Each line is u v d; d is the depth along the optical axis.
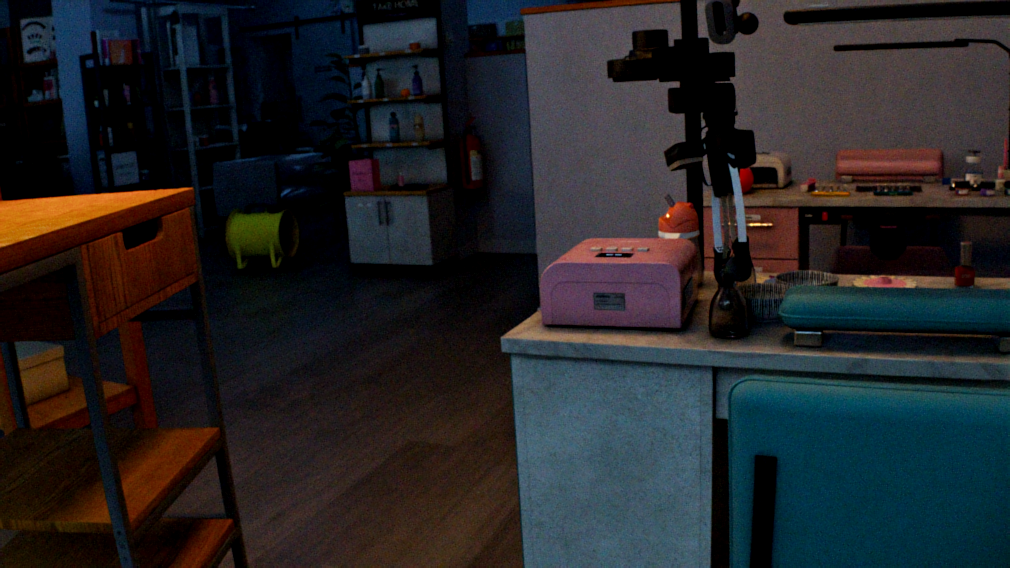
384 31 5.592
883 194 2.542
